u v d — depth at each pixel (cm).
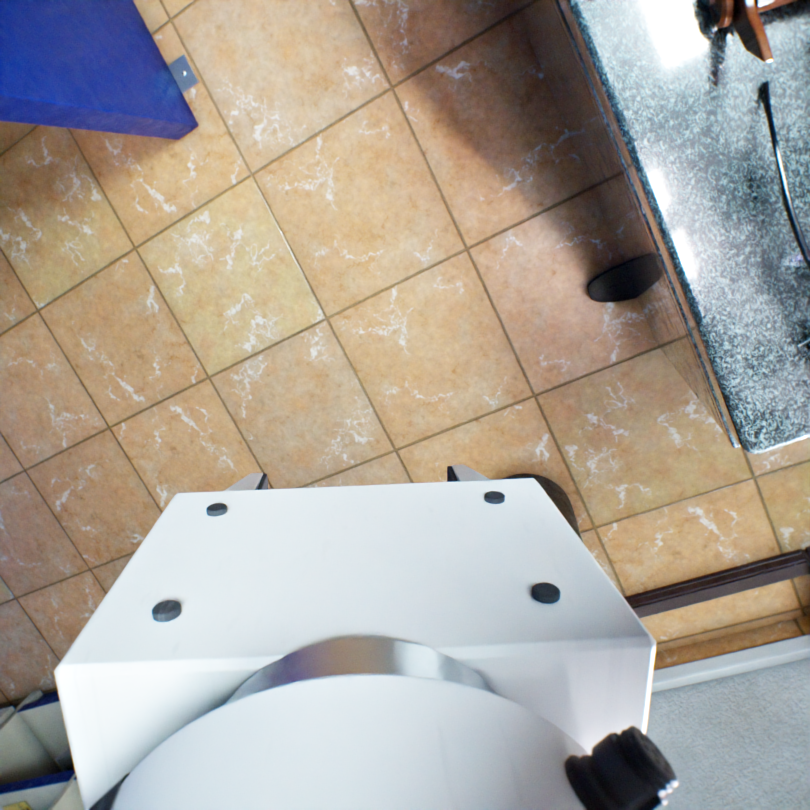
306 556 15.3
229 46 120.9
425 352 132.4
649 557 135.9
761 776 106.6
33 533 177.5
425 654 11.2
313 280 132.9
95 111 97.4
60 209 141.2
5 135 138.3
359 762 7.1
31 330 154.2
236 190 130.2
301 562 15.0
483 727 7.9
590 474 132.8
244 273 136.0
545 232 118.9
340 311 133.9
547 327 124.7
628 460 129.8
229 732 8.0
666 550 134.4
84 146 134.8
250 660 11.6
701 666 131.6
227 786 7.1
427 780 6.9
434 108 116.1
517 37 109.1
